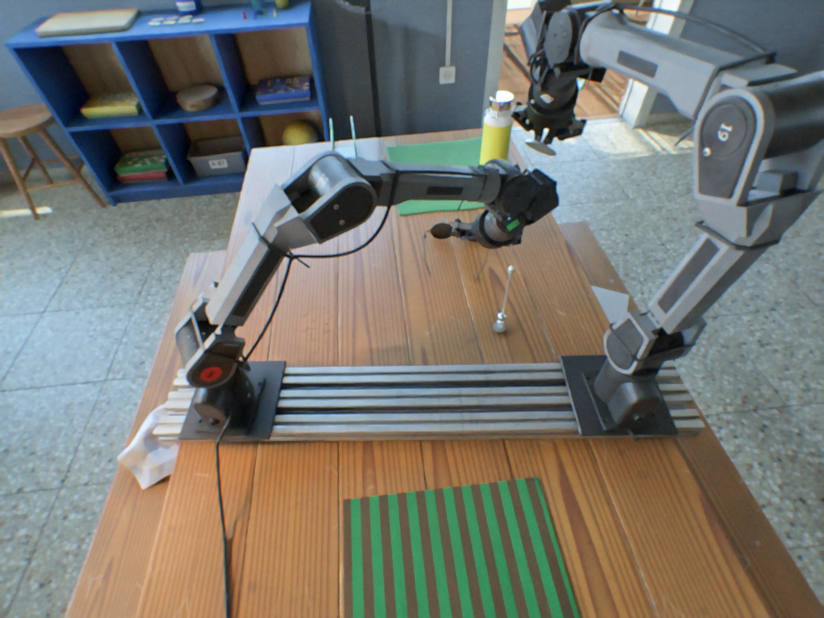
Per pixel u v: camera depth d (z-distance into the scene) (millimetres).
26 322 1865
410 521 584
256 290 534
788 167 380
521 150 2601
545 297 838
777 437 1391
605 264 1301
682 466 616
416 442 659
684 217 2128
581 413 637
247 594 538
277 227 489
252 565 559
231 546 575
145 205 2400
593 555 549
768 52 367
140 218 2323
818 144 355
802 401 1468
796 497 1273
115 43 1836
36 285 2015
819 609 738
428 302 843
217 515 601
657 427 618
